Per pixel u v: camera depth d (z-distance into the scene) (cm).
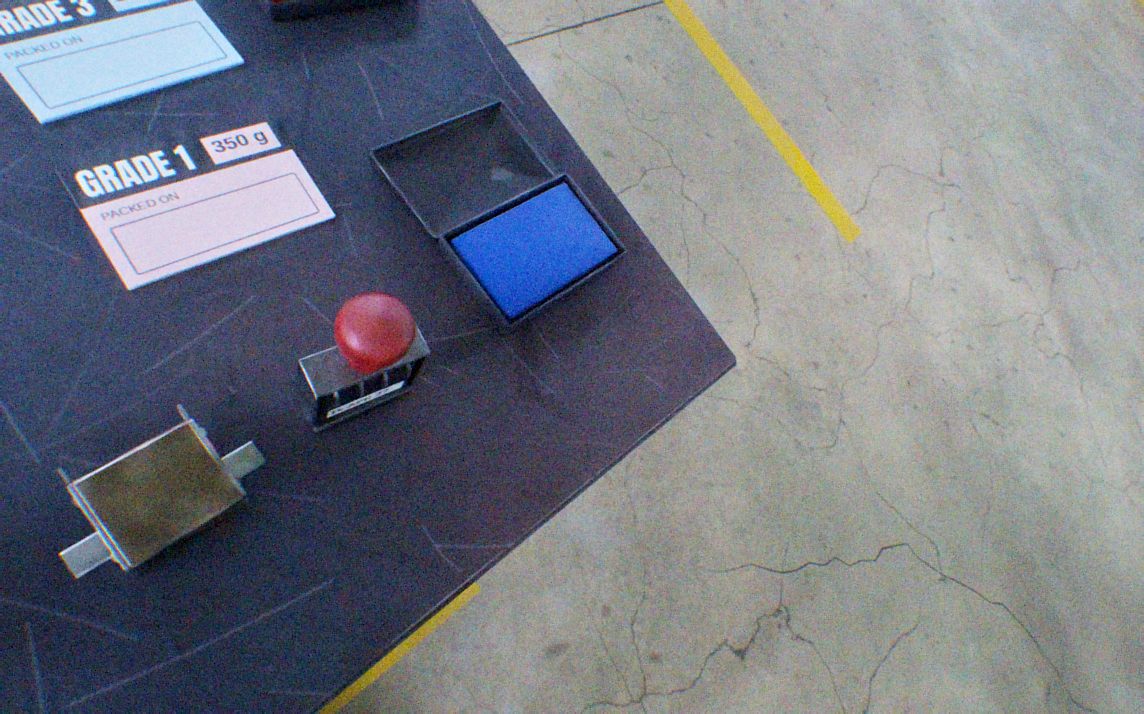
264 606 31.6
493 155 47.0
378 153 43.0
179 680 29.3
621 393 44.4
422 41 48.5
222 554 31.7
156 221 35.9
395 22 48.2
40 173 34.6
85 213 34.6
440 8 50.5
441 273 42.1
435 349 40.1
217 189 37.9
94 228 34.5
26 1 37.4
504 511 38.1
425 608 34.5
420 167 44.1
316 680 31.4
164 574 30.5
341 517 34.5
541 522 39.0
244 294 36.6
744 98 199.5
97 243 34.5
